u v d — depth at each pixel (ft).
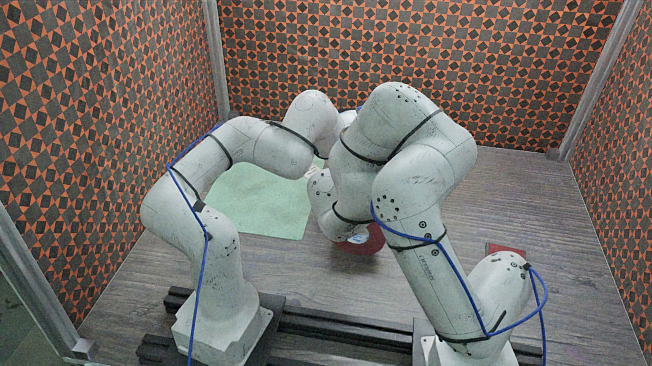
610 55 3.753
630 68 3.508
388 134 1.942
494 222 3.761
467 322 1.748
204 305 2.440
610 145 3.650
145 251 3.418
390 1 3.850
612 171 3.562
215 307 2.424
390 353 2.843
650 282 2.905
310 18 4.061
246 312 2.574
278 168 2.515
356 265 3.372
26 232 2.364
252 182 4.050
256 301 2.634
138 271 3.274
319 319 2.887
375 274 3.313
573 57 3.886
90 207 2.859
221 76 4.482
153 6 3.269
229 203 3.834
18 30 2.149
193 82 4.083
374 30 4.030
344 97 4.503
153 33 3.316
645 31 3.370
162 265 3.321
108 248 3.114
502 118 4.355
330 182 2.453
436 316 1.810
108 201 3.040
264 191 3.963
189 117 4.097
